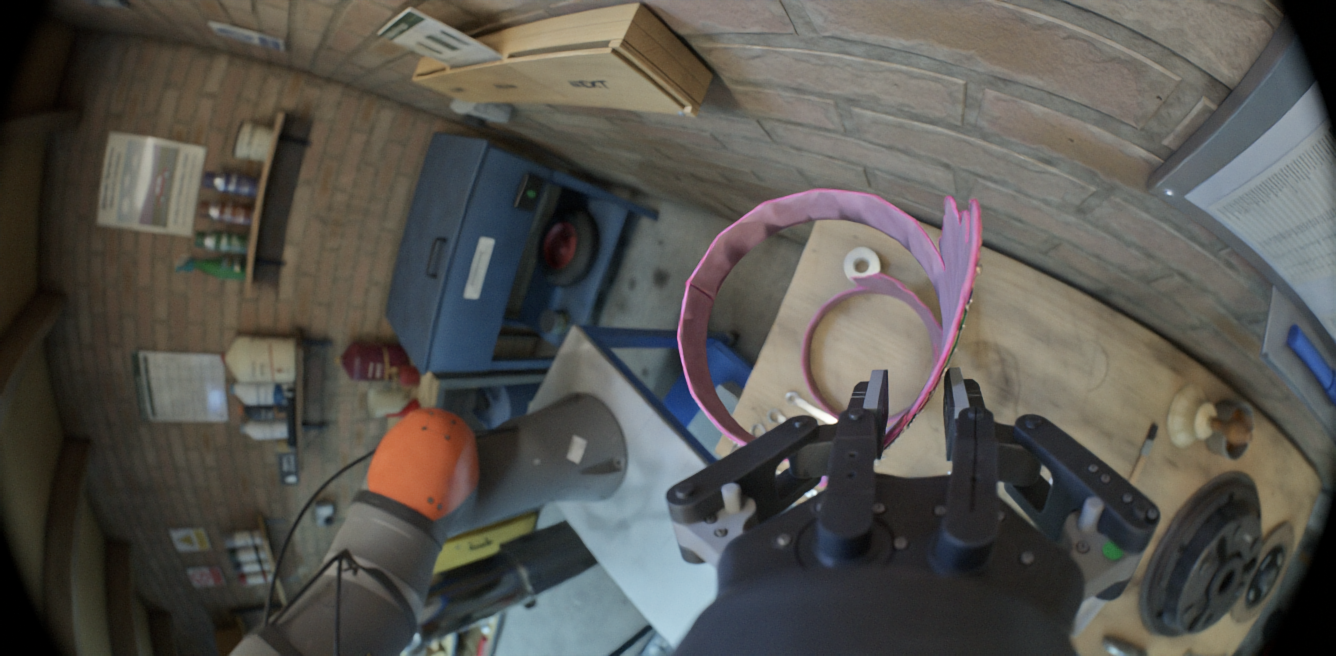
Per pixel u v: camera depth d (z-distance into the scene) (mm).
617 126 695
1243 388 146
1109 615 233
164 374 736
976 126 217
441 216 1163
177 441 804
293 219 1043
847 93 272
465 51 351
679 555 684
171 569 718
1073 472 63
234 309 950
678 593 678
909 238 226
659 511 715
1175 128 78
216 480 970
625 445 763
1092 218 212
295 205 1031
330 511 1457
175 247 700
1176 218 123
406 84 808
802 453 126
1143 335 280
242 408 1008
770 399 581
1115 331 308
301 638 196
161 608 599
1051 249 320
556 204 1873
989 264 417
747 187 824
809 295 558
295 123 916
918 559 64
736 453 122
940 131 250
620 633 1777
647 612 715
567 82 355
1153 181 114
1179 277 164
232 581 1029
